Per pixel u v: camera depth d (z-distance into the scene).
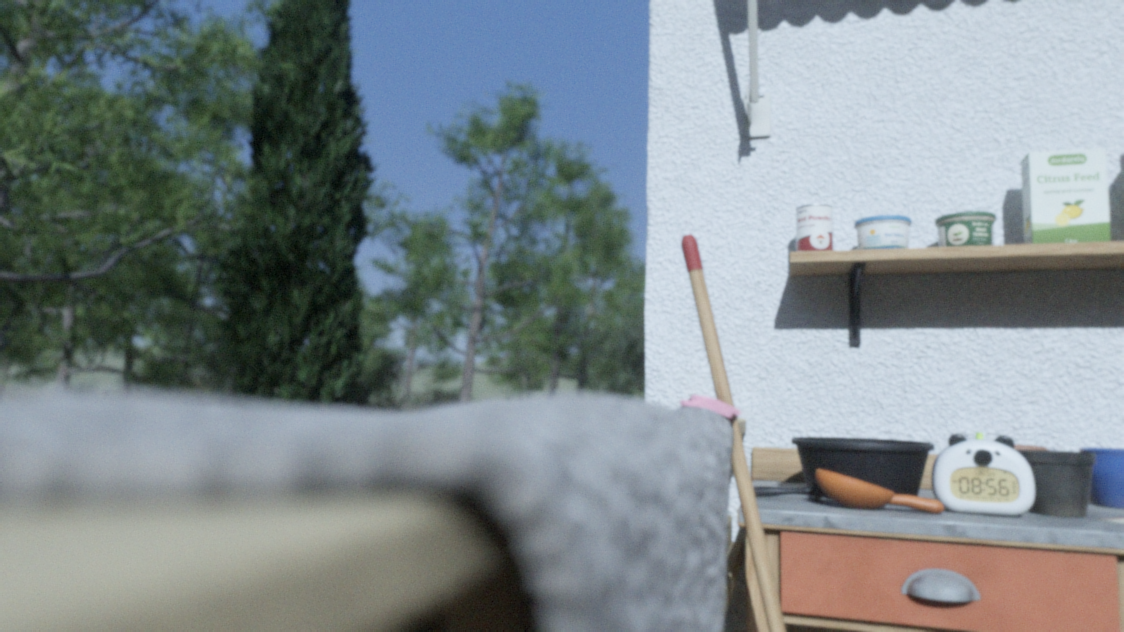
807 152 1.692
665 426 0.519
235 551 0.140
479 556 0.241
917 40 1.650
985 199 1.573
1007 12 1.602
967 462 1.173
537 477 0.227
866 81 1.672
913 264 1.486
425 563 0.206
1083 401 1.480
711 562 0.567
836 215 1.658
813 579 1.143
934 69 1.632
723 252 1.722
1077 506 1.166
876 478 1.271
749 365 1.676
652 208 1.782
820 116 1.693
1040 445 1.494
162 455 0.186
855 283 1.551
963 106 1.608
